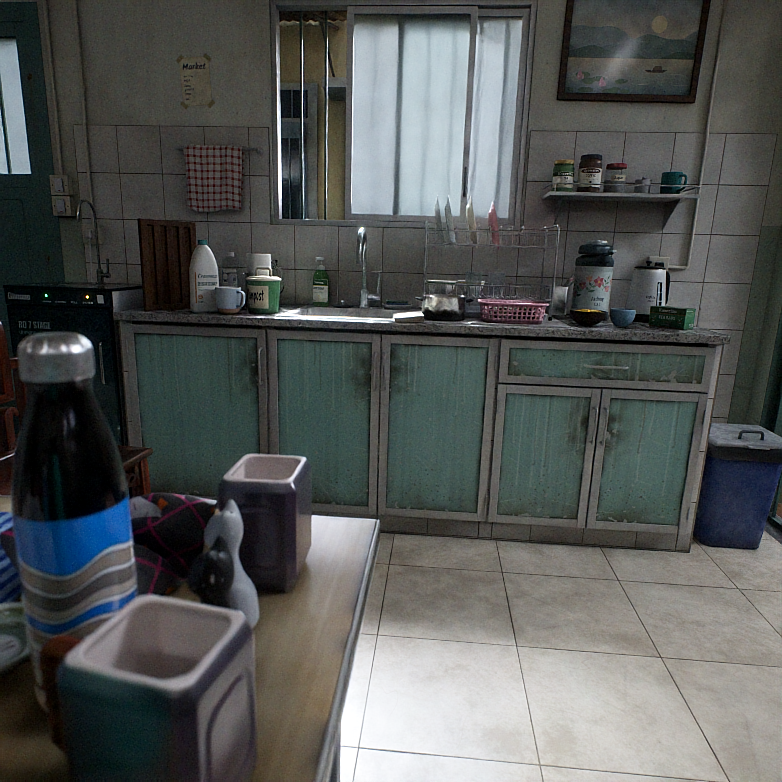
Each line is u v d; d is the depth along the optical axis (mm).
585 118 2402
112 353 2231
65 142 2603
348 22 2417
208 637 349
